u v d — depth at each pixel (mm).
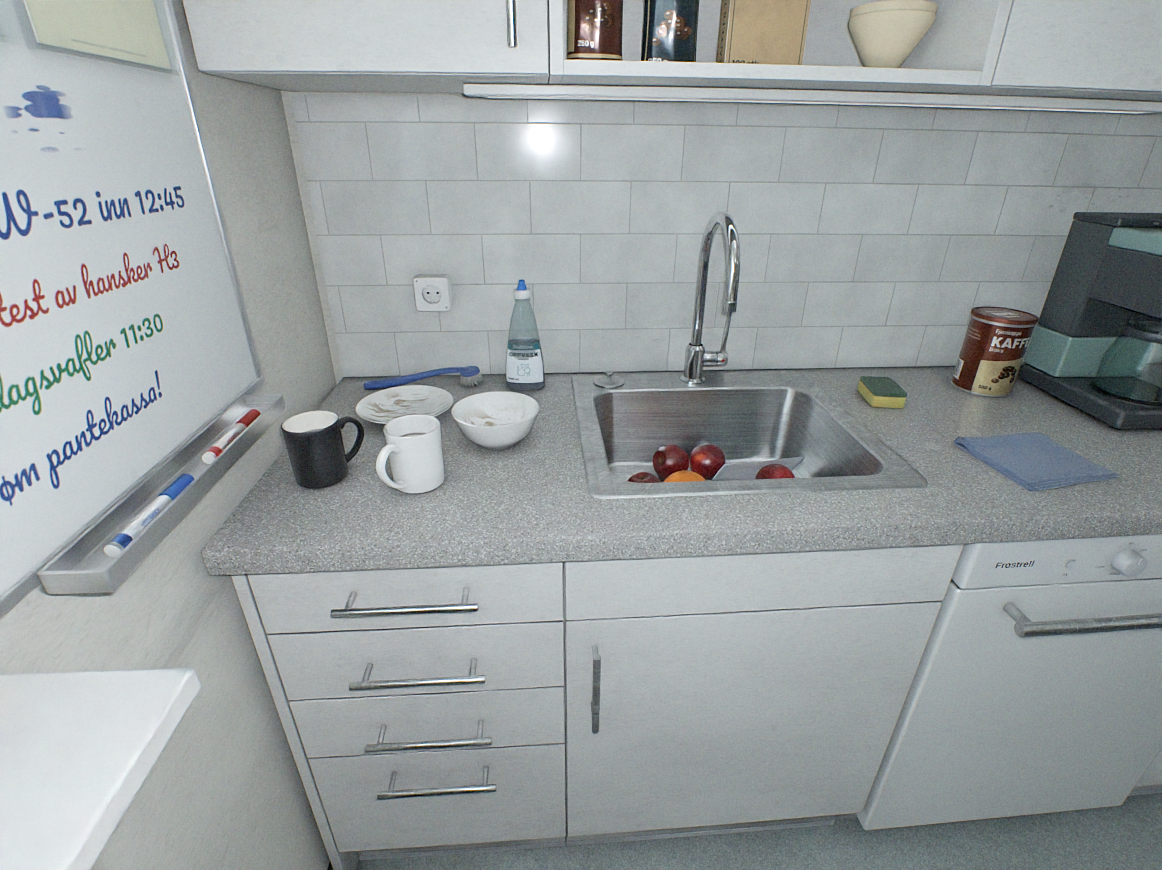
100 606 584
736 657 942
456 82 875
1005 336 1149
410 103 1051
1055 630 868
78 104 552
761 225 1195
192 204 738
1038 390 1242
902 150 1149
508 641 888
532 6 738
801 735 1046
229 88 859
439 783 1030
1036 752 1110
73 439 540
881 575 886
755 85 876
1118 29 797
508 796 1062
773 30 900
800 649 945
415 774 1014
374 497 843
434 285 1164
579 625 885
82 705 427
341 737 958
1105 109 961
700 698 980
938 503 840
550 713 969
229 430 750
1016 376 1196
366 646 872
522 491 861
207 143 798
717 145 1121
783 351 1324
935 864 1224
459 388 1223
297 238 1096
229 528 771
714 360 1236
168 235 688
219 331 795
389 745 917
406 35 742
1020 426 1078
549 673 926
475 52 756
